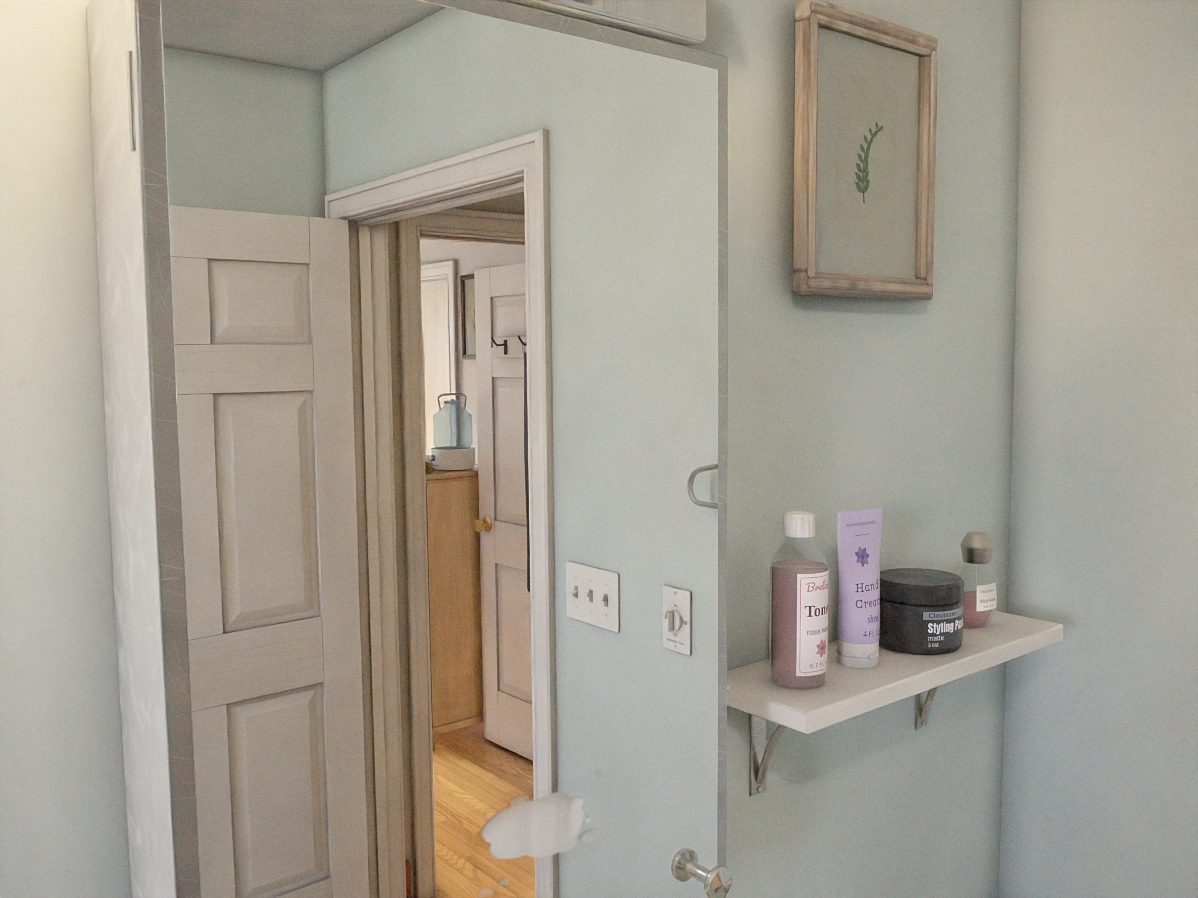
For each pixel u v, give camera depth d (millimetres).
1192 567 1135
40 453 608
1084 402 1219
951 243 1184
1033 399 1269
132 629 606
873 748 1150
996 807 1328
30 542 607
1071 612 1247
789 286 1014
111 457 620
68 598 622
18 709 609
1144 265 1155
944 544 1213
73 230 611
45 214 601
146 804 608
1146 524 1171
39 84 595
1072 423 1232
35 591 611
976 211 1212
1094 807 1239
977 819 1300
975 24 1189
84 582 627
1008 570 1309
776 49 982
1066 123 1215
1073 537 1240
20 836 613
